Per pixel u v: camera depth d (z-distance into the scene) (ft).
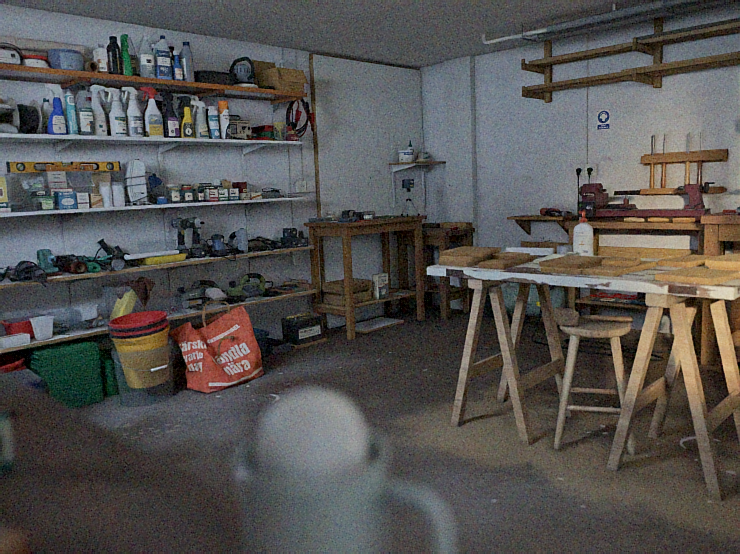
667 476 7.708
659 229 14.476
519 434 8.836
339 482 0.974
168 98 12.357
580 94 15.357
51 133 10.854
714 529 6.523
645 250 14.488
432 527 0.999
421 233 16.849
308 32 13.862
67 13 11.682
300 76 14.327
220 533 1.388
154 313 11.689
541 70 15.682
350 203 16.886
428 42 15.340
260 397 11.309
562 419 8.579
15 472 1.745
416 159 17.939
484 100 17.233
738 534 6.415
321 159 16.067
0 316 11.262
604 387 11.061
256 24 13.014
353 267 17.122
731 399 7.720
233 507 1.500
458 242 18.153
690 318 8.308
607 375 11.721
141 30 12.737
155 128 12.166
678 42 13.705
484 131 17.357
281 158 15.416
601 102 15.028
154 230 13.214
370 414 10.233
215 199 13.186
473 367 9.575
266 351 14.336
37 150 11.514
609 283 7.341
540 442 8.863
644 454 8.342
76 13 11.706
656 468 7.930
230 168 14.416
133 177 11.920
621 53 14.565
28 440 1.974
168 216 13.417
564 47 15.485
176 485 1.626
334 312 15.600
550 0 12.176
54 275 11.178
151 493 1.588
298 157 15.785
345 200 16.750
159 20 12.410
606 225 13.805
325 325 16.674
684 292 6.789
